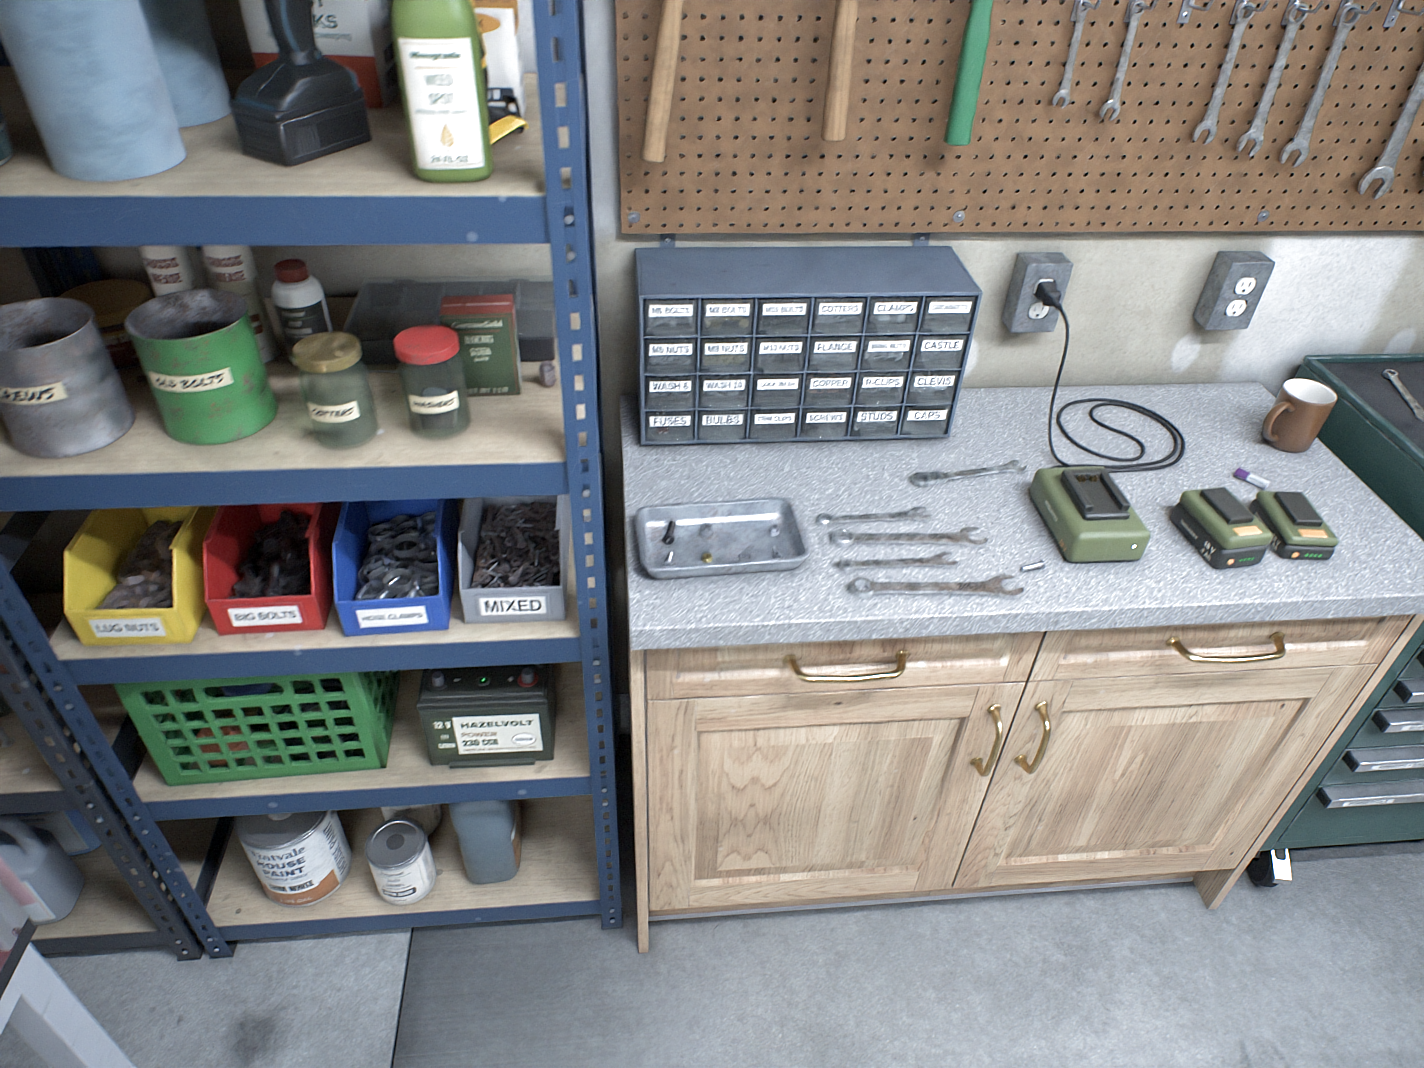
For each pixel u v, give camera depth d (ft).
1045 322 5.127
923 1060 5.499
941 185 4.673
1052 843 5.576
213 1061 5.362
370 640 4.314
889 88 4.359
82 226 3.001
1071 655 4.535
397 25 2.825
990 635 4.396
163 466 3.631
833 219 4.730
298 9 3.079
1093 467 4.625
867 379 4.798
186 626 4.222
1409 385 5.329
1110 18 4.259
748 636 4.019
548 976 5.796
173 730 4.935
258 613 4.236
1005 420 5.261
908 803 5.168
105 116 2.929
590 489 3.827
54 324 3.731
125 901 5.727
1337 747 5.419
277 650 4.252
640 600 4.056
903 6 4.147
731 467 4.827
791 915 6.154
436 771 5.035
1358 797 5.632
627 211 4.605
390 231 3.104
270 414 3.880
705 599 4.075
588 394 3.547
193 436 3.723
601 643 4.395
